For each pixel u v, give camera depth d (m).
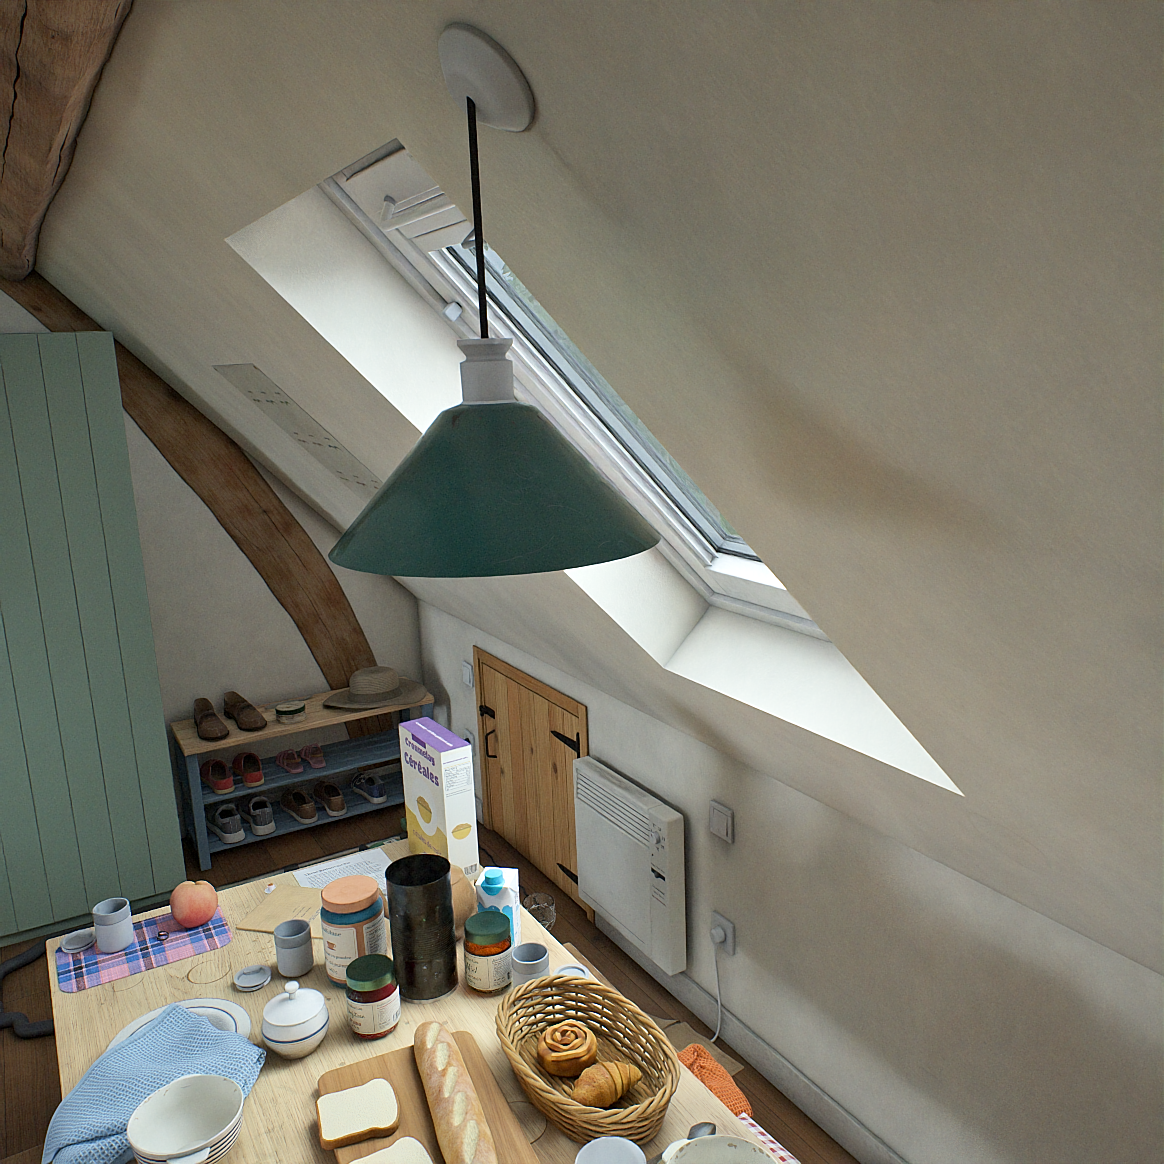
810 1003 2.243
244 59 0.913
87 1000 1.587
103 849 3.169
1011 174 0.474
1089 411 0.576
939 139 0.485
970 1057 1.854
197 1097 1.302
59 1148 1.283
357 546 0.679
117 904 1.744
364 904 1.571
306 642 3.909
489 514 0.651
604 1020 1.444
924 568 0.881
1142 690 0.810
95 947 1.730
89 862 3.154
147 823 3.225
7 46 1.080
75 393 2.922
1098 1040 1.612
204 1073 1.372
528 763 3.381
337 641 3.964
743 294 0.706
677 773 2.585
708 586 1.981
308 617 3.891
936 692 1.119
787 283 0.662
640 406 0.989
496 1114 1.289
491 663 3.505
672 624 1.998
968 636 0.940
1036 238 0.496
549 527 0.654
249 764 3.762
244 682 3.813
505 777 3.569
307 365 1.807
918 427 0.703
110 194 1.692
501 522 0.649
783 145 0.557
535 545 0.644
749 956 2.422
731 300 0.723
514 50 0.643
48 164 1.493
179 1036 1.475
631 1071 1.321
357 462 2.313
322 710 3.755
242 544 3.720
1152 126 0.410
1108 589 0.718
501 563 0.633
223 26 0.885
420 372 1.650
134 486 3.507
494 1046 1.445
